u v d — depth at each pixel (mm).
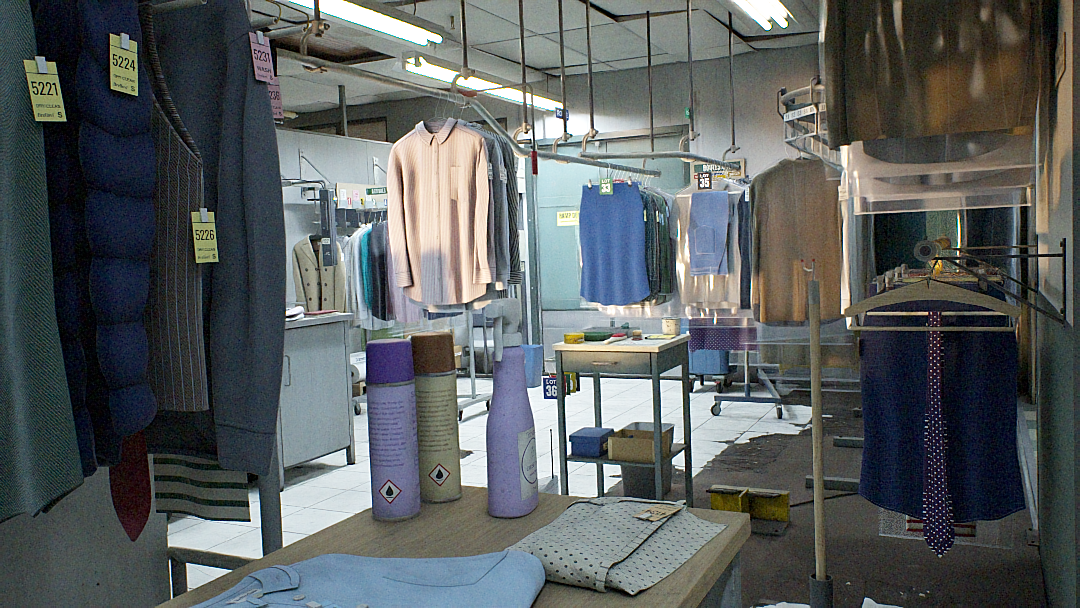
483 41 6611
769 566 3406
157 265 1078
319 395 5029
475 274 3618
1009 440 2714
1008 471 2722
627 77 7957
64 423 926
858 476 4593
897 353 2829
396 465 1166
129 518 1223
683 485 4572
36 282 919
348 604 870
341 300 7133
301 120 9635
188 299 1073
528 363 7837
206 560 1521
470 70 3858
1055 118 2449
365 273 6725
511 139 4221
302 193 7587
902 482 2842
